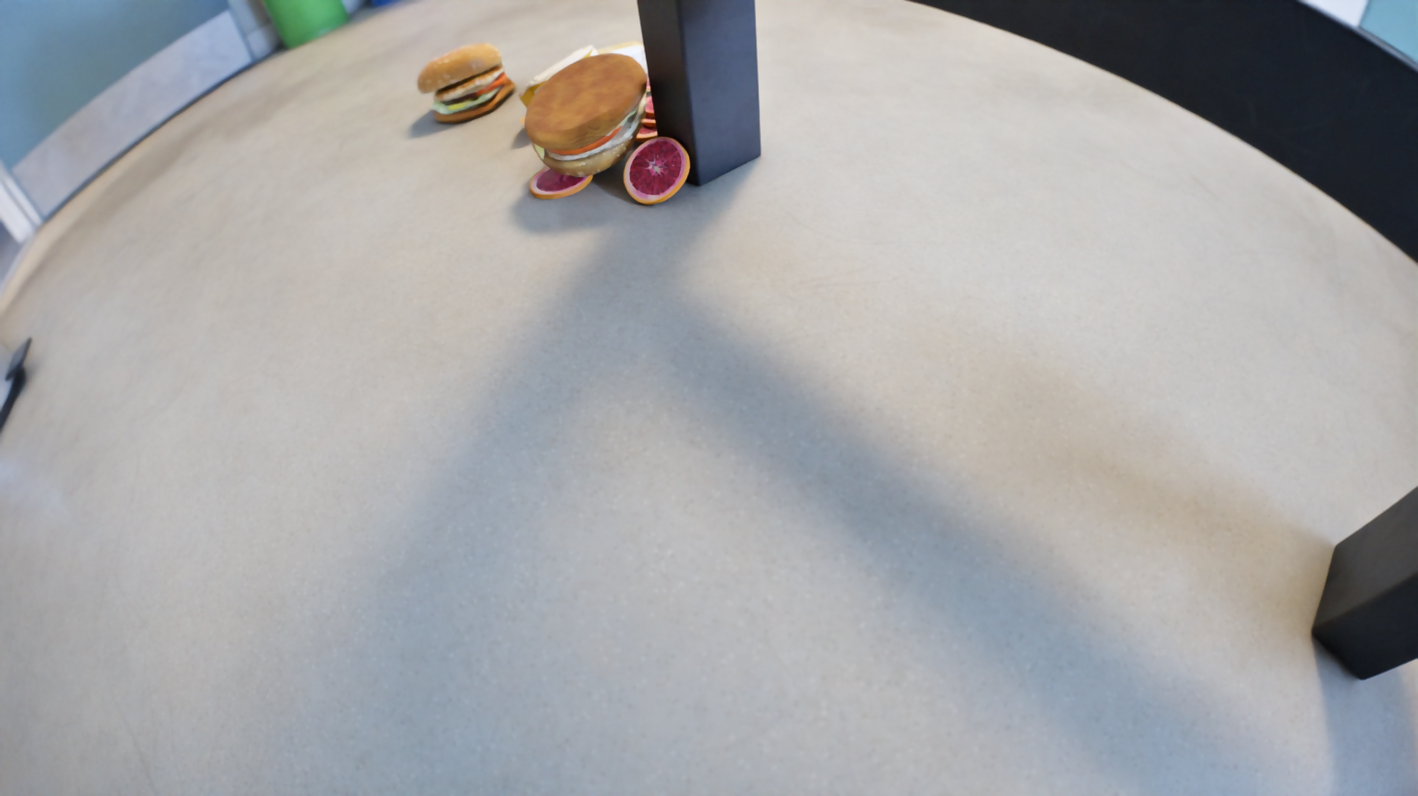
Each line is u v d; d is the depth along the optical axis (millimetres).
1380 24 871
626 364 381
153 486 342
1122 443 319
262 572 298
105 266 618
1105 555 278
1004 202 472
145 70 1015
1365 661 192
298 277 487
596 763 237
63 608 269
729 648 269
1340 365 340
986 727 234
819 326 391
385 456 348
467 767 234
